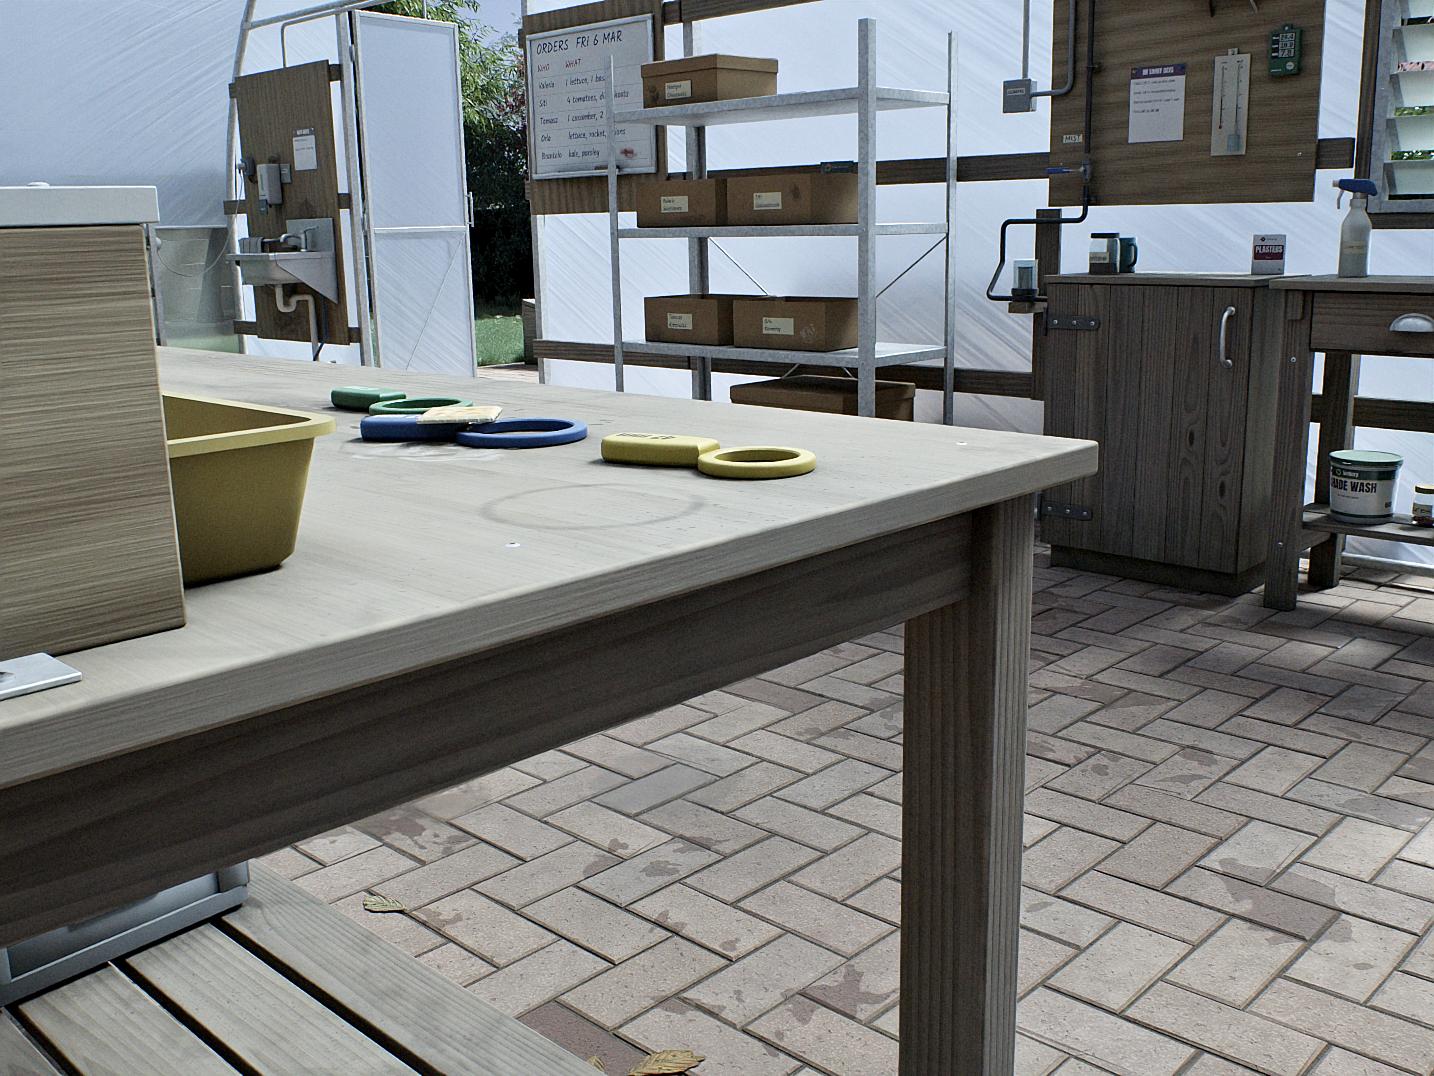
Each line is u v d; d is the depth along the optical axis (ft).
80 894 1.488
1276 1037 5.266
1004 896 2.872
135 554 1.504
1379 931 6.028
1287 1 11.186
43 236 1.385
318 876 6.792
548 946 6.097
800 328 13.771
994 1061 2.948
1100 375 11.669
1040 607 11.189
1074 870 6.685
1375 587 11.573
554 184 17.942
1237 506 11.040
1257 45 11.421
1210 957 5.864
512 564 1.819
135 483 1.492
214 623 1.572
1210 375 10.989
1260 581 11.672
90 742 1.331
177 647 1.483
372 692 1.728
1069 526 12.145
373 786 1.749
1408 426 11.181
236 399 3.697
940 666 2.792
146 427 1.492
